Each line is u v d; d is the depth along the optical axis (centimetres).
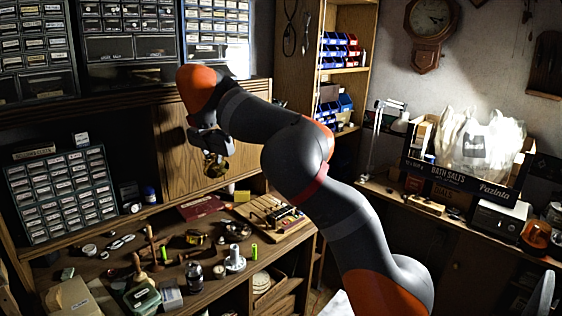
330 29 183.3
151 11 88.1
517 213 107.7
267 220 121.9
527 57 117.5
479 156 117.6
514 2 114.7
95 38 89.1
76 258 98.8
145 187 101.3
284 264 138.7
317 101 145.3
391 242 199.3
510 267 110.7
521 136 119.7
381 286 54.6
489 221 113.5
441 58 147.5
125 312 79.7
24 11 60.5
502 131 125.4
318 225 63.3
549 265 93.7
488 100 135.5
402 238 192.0
